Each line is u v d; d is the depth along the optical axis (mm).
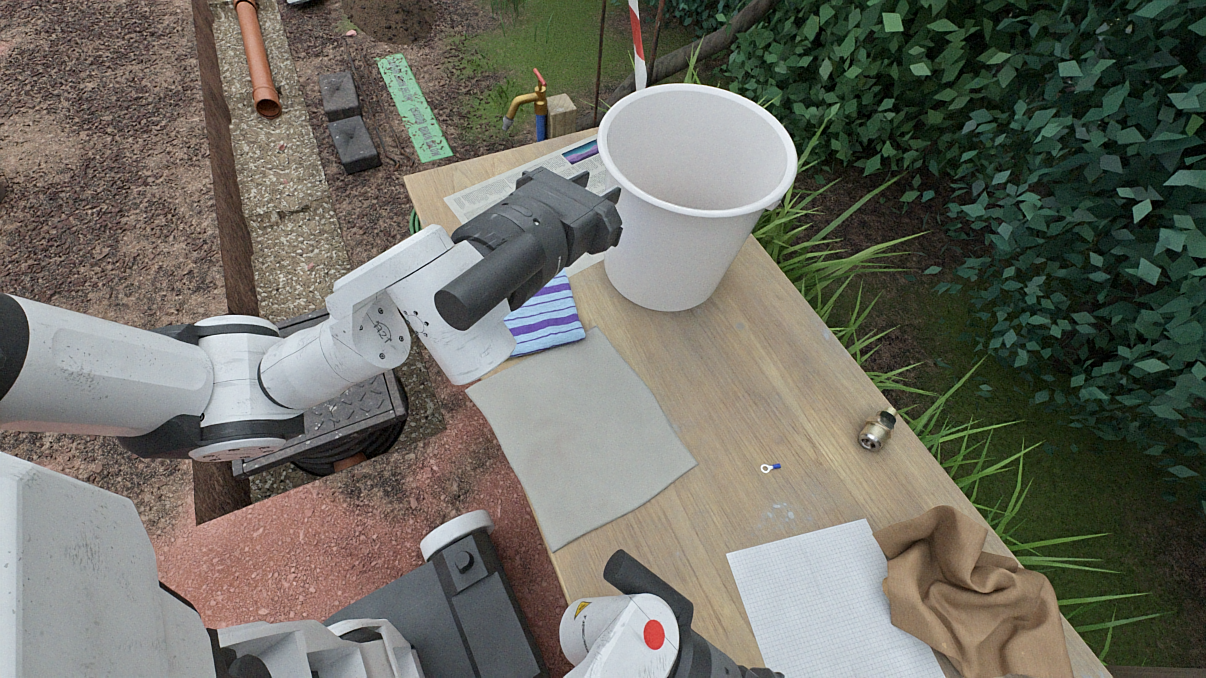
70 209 2082
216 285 1913
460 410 1690
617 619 440
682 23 3021
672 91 774
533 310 855
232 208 2318
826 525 701
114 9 2867
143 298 1871
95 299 1860
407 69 2668
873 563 677
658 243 721
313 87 2561
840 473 740
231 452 472
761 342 852
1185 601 1469
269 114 2862
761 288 912
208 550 1439
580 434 755
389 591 1253
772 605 646
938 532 662
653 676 427
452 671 1172
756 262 943
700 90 775
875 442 733
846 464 747
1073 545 1539
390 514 1510
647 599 455
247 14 3164
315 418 1658
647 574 511
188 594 1381
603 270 919
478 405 777
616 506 701
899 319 1955
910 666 617
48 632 208
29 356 324
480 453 1617
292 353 457
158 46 2694
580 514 694
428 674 1168
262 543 1455
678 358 830
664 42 2905
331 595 1393
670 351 836
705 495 716
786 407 791
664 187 921
